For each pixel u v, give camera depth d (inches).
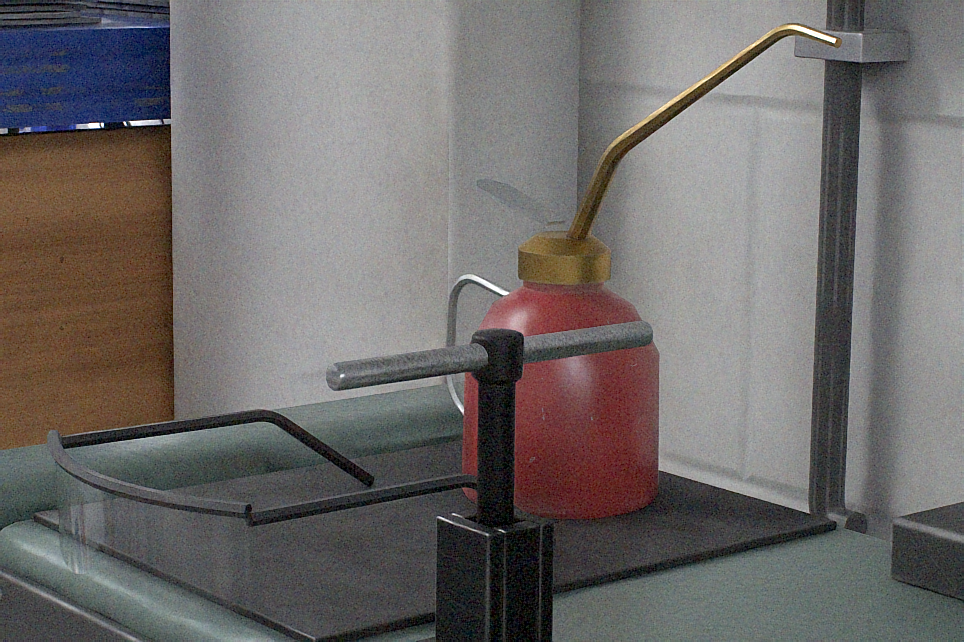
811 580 34.62
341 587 33.46
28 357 60.42
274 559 34.84
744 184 47.56
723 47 47.63
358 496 32.60
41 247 60.18
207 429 41.40
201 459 40.20
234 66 55.74
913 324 44.36
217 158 56.77
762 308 47.52
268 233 55.31
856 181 44.22
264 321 55.85
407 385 51.50
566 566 34.66
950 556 33.66
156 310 62.64
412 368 28.26
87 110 58.17
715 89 47.94
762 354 47.65
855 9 43.44
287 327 55.08
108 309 61.71
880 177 44.63
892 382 44.93
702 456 49.39
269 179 55.04
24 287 60.05
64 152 60.19
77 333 61.23
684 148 48.85
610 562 34.89
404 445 42.81
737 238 47.88
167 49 59.44
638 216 50.20
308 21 53.08
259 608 32.42
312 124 53.38
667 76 49.03
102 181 61.02
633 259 50.47
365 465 40.70
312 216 53.77
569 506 37.21
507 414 29.23
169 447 40.17
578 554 35.30
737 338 48.18
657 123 35.90
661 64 49.14
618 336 30.32
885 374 45.05
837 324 44.48
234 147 56.11
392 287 51.57
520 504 37.35
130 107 58.92
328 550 35.36
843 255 44.26
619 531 36.62
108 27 58.81
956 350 43.58
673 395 49.91
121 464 39.33
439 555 29.78
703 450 49.35
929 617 32.87
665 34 48.95
